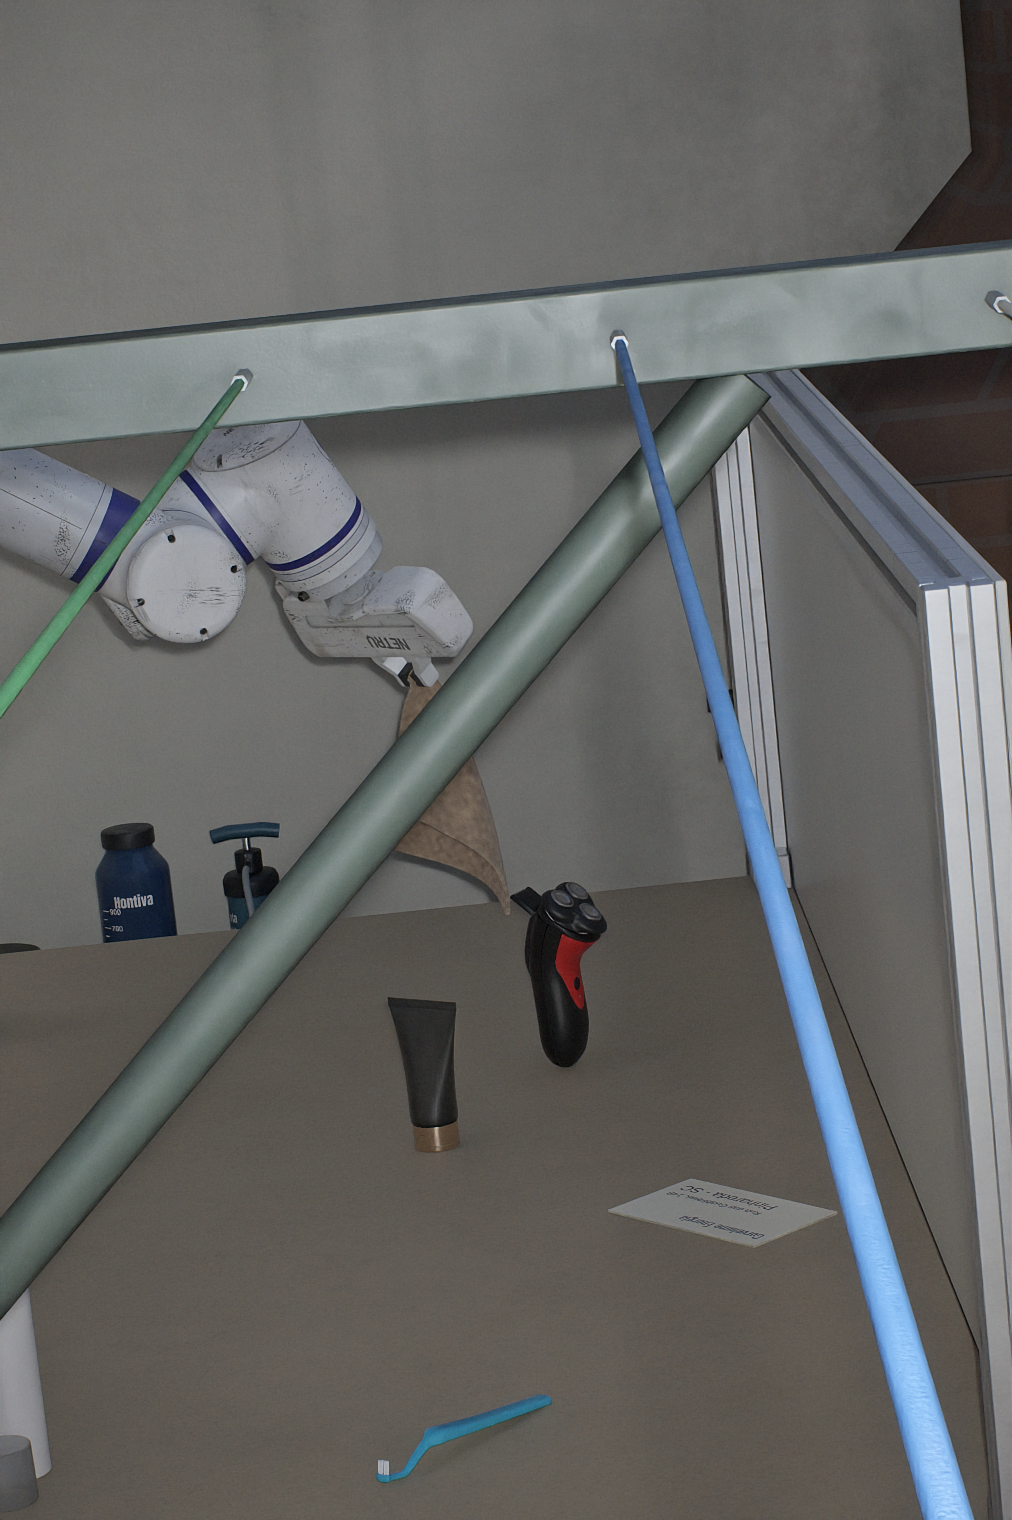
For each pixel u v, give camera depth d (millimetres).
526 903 3388
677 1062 3393
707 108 4552
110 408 1546
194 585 3206
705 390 1553
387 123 4557
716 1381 2609
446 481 4637
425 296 4595
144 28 4537
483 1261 2910
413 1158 3191
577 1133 3212
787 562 3612
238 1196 3137
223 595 3212
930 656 2103
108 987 3880
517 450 4629
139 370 1543
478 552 4653
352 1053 3535
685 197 4571
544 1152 3169
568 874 4727
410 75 4546
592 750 4698
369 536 3418
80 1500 2516
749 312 1537
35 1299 2932
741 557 3978
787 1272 2813
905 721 2663
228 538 3356
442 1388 2651
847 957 3391
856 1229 416
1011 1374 2180
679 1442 2507
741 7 4529
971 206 4065
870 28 4533
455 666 4679
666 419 1563
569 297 1536
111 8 4533
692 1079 3335
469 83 4547
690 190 4570
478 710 1575
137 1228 3081
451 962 3834
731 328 1538
